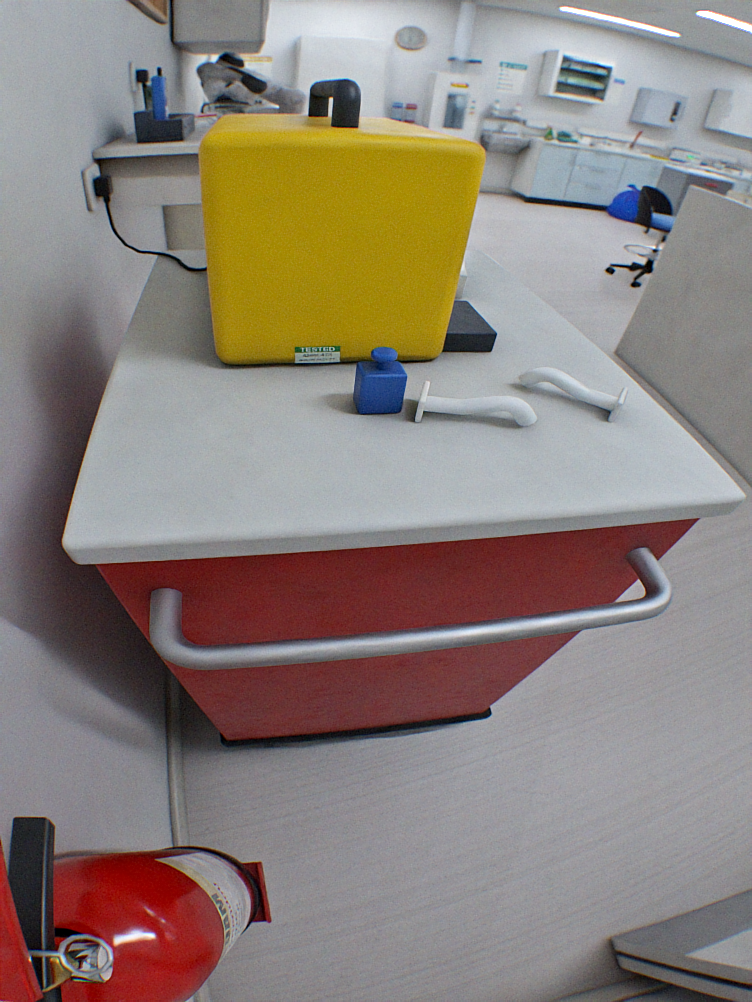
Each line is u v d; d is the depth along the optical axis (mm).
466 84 4480
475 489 408
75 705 585
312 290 455
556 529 413
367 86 4294
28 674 484
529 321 654
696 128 5206
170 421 449
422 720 1014
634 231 5017
